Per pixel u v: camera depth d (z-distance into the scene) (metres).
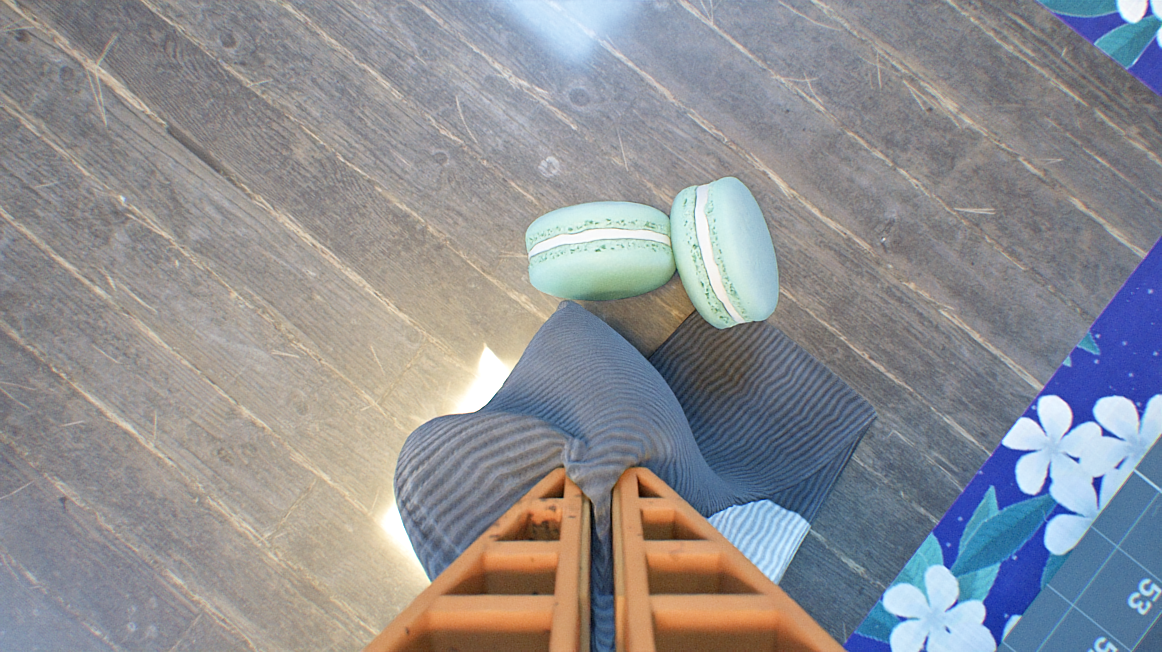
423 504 0.131
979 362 0.309
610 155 0.314
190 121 0.316
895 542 0.306
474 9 0.318
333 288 0.312
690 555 0.106
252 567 0.307
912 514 0.306
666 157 0.314
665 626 0.094
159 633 0.305
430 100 0.316
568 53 0.317
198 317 0.312
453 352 0.310
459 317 0.311
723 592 0.106
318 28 0.318
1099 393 0.309
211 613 0.306
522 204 0.313
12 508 0.308
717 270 0.252
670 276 0.266
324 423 0.309
